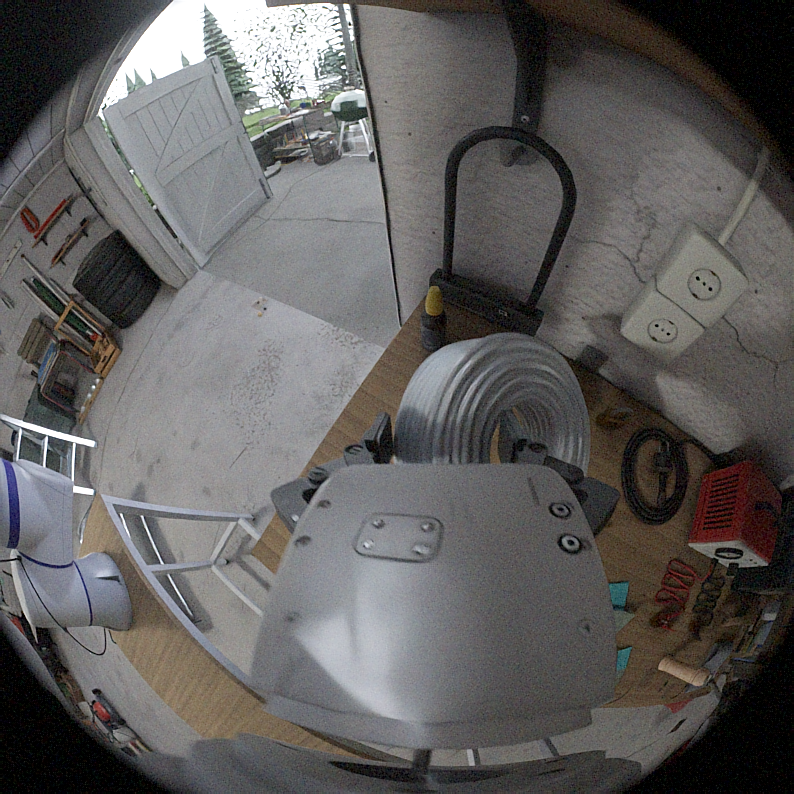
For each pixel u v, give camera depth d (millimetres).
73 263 1198
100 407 1524
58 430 1298
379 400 400
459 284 356
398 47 120
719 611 159
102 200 872
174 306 1805
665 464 285
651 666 169
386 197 331
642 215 163
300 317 1560
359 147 2704
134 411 1453
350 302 1563
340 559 67
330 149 2419
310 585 59
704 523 226
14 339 770
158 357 1607
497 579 56
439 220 326
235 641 887
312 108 2010
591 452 340
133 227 1203
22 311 788
